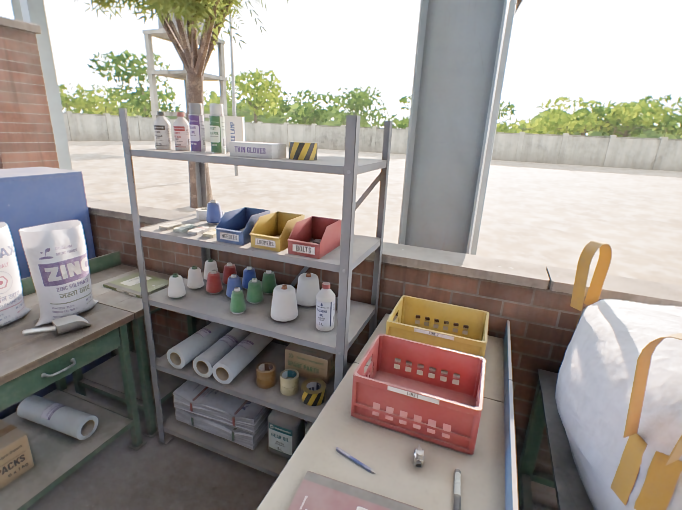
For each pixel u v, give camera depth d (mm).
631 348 1135
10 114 3368
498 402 1400
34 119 3544
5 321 1852
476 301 1875
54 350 1698
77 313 1985
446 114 2178
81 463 1939
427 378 1470
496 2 1952
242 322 1826
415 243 2447
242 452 2118
